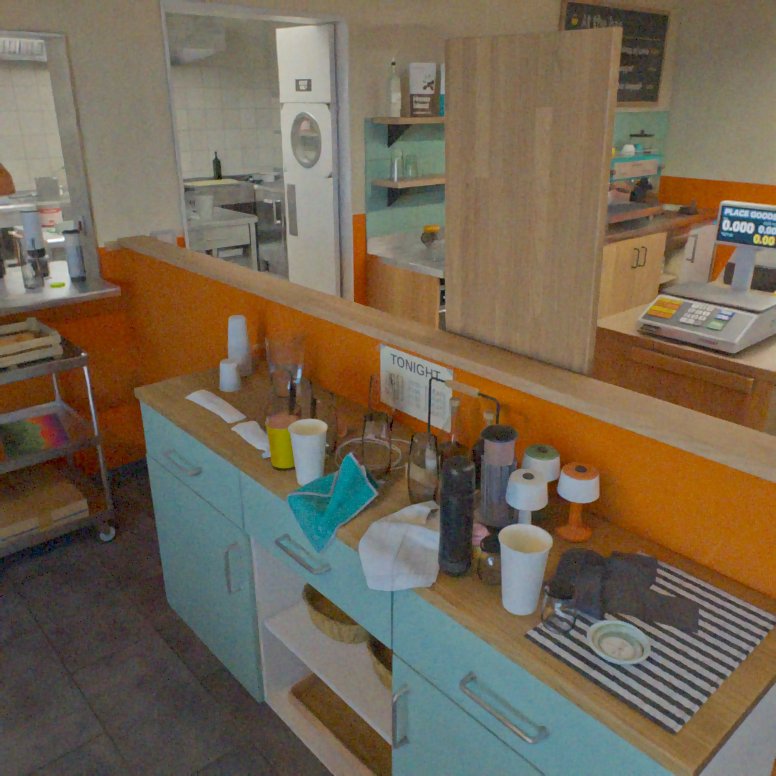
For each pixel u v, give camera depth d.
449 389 1.775
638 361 2.606
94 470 3.360
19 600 2.638
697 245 5.550
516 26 4.364
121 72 2.938
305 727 1.978
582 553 1.392
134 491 3.366
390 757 1.881
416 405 1.887
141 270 3.035
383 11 3.697
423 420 1.881
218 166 7.597
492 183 1.637
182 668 2.326
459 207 1.736
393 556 1.368
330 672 1.796
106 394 3.292
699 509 1.341
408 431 1.902
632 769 1.035
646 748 0.997
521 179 1.574
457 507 1.253
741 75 5.305
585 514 1.526
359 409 2.035
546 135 1.492
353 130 3.785
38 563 2.847
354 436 1.874
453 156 1.701
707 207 5.735
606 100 1.370
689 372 2.468
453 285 1.832
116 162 3.027
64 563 2.847
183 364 2.953
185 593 2.313
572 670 1.111
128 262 3.120
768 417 2.331
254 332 2.440
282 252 7.093
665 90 5.656
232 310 2.519
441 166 4.269
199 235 5.050
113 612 2.578
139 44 2.953
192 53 6.734
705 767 0.979
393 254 4.028
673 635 1.179
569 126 1.446
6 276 3.158
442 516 1.278
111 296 2.975
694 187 5.772
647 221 5.110
